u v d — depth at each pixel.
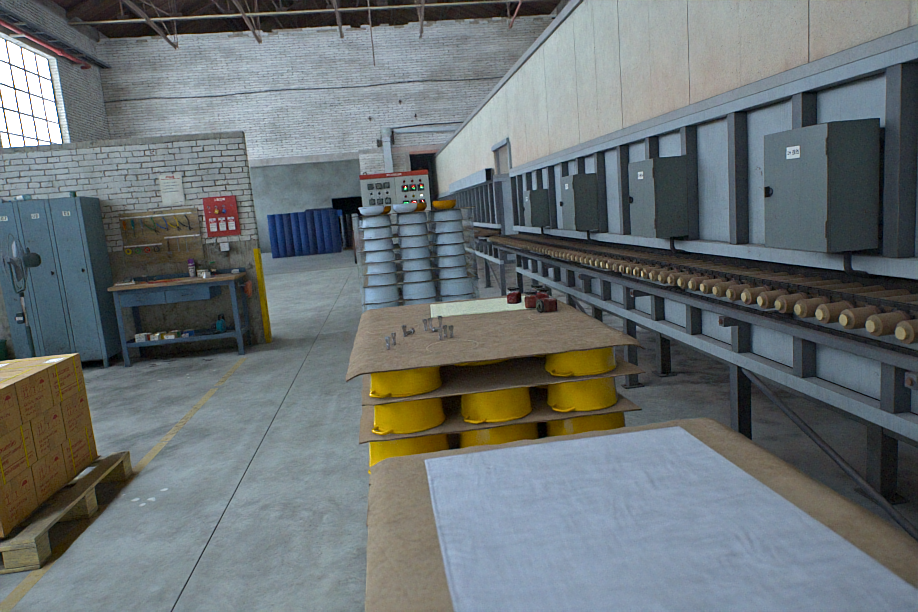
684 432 1.532
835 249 2.051
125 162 6.782
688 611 0.883
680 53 3.292
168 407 4.921
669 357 4.624
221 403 4.905
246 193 6.973
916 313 1.678
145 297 6.507
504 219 8.930
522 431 1.994
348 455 3.610
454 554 1.080
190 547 2.716
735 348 2.998
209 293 6.579
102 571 2.582
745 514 1.128
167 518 3.010
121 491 3.376
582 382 1.994
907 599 0.869
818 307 1.896
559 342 1.955
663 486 1.262
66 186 6.747
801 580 0.930
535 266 7.042
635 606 0.903
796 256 2.481
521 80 6.771
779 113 2.596
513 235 7.495
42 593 2.457
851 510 1.114
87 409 3.476
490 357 1.887
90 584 2.492
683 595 0.919
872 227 2.056
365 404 1.882
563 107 5.389
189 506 3.121
